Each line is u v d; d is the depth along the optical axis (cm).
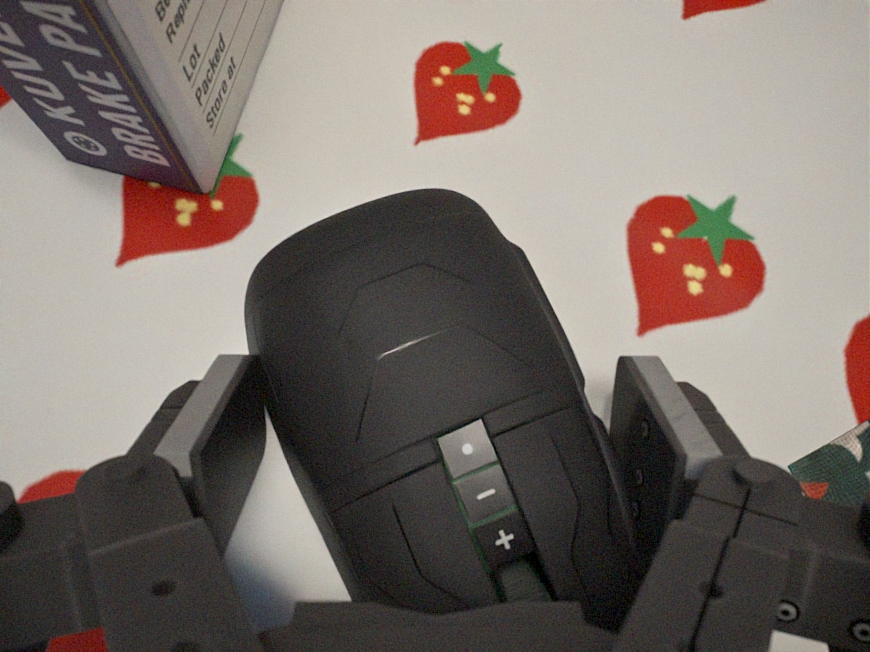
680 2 18.7
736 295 16.6
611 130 17.6
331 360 12.4
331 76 17.7
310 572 14.6
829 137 17.8
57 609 9.7
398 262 12.8
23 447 15.0
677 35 18.5
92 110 14.0
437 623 7.8
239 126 17.2
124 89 12.9
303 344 12.7
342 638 7.5
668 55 18.3
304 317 12.8
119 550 7.8
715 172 17.4
